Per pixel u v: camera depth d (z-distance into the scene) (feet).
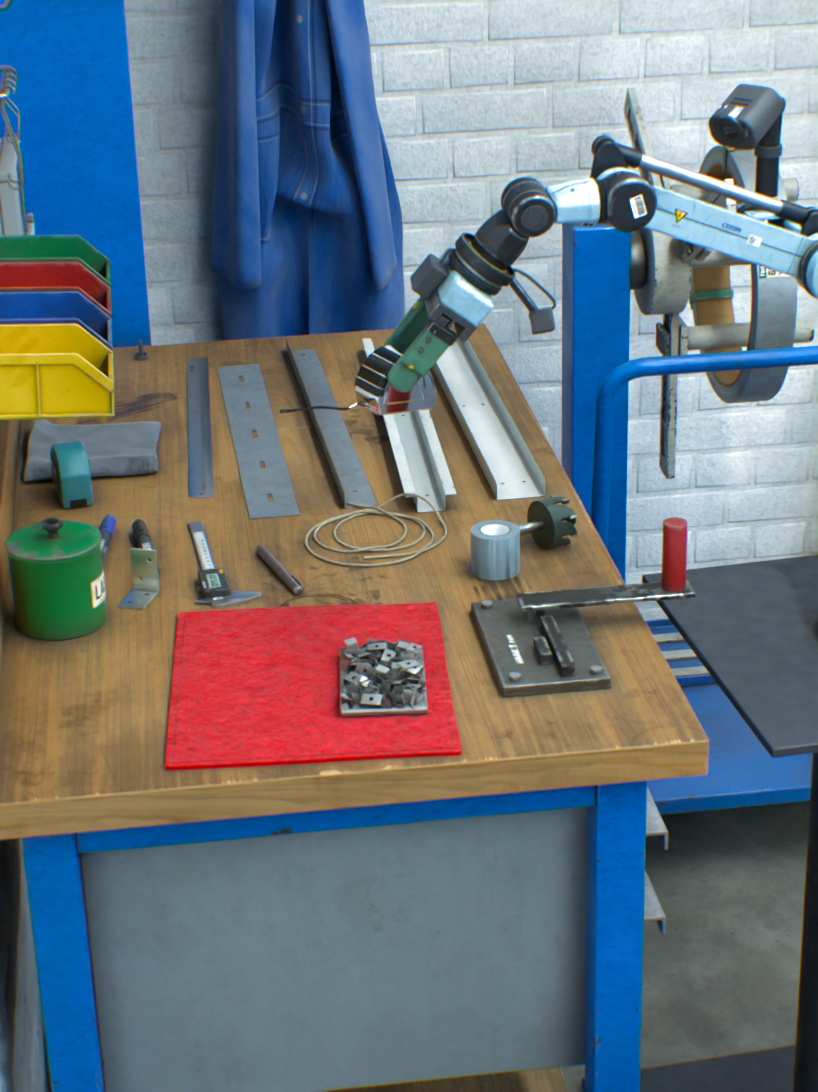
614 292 10.838
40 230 10.221
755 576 8.586
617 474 11.254
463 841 7.152
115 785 6.608
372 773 6.657
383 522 8.400
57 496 8.727
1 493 8.084
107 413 7.544
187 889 7.086
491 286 7.155
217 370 10.076
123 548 8.237
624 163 7.248
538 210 7.035
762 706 7.602
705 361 9.757
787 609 8.306
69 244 8.808
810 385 12.799
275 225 11.730
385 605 7.685
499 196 12.069
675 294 10.769
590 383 11.024
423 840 7.130
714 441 12.865
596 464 9.988
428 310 7.147
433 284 7.170
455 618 7.608
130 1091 7.388
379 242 11.537
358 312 11.929
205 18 11.454
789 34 11.910
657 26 11.793
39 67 9.910
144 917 7.108
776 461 12.974
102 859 6.996
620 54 11.830
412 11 11.583
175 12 11.430
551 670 7.143
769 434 12.894
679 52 11.874
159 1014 7.274
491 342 10.342
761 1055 9.953
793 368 12.751
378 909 7.218
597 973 7.245
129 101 10.028
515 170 12.031
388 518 8.434
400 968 7.328
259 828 6.856
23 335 7.722
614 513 11.345
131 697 7.130
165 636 7.537
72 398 7.510
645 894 7.625
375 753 6.719
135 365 10.171
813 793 8.378
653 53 11.857
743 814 11.967
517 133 11.946
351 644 7.273
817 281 7.355
